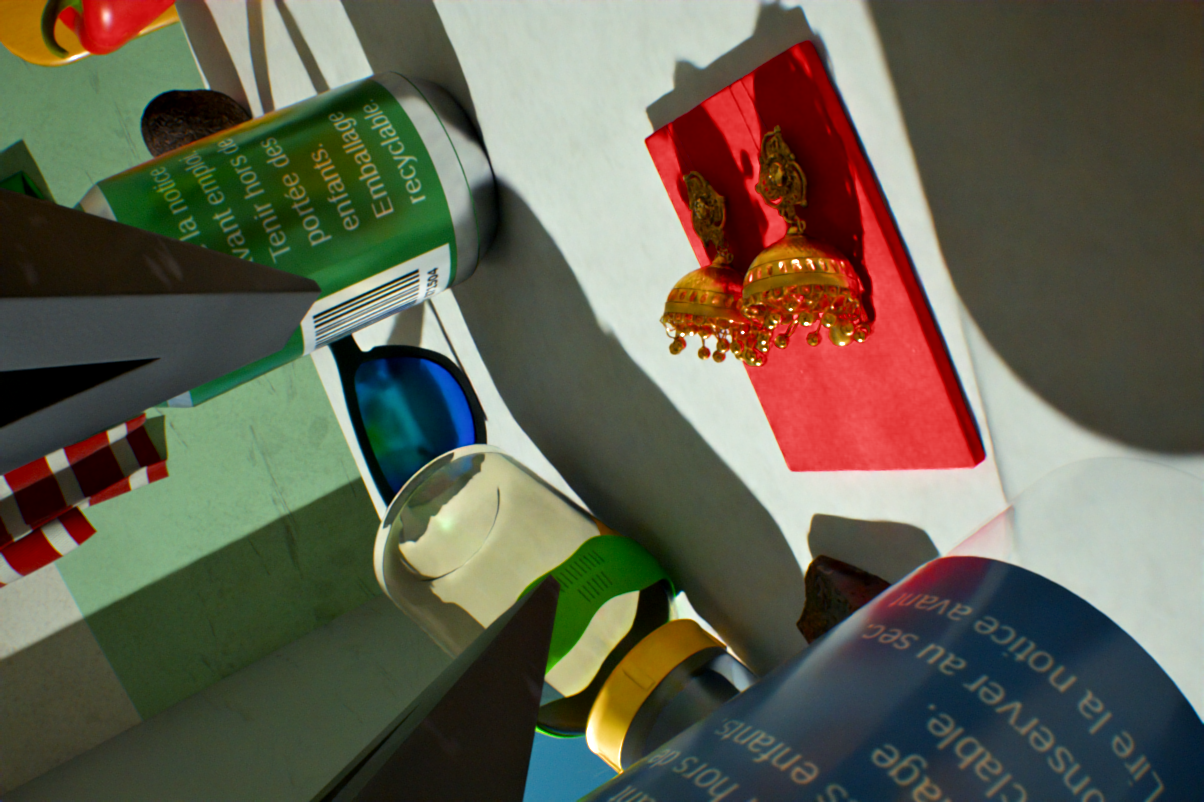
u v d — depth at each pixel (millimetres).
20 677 1583
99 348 92
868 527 215
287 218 264
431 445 387
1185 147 119
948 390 173
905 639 123
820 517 229
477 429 393
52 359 89
